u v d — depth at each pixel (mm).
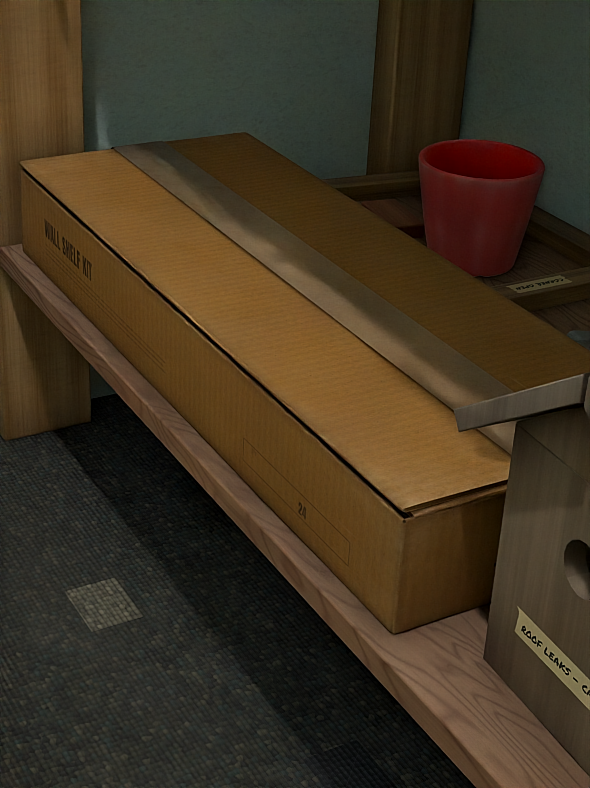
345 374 886
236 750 993
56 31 1192
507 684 759
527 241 1322
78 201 1126
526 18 1339
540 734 728
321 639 1106
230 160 1229
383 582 788
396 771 982
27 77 1197
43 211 1171
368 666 794
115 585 1154
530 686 738
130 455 1336
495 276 1246
